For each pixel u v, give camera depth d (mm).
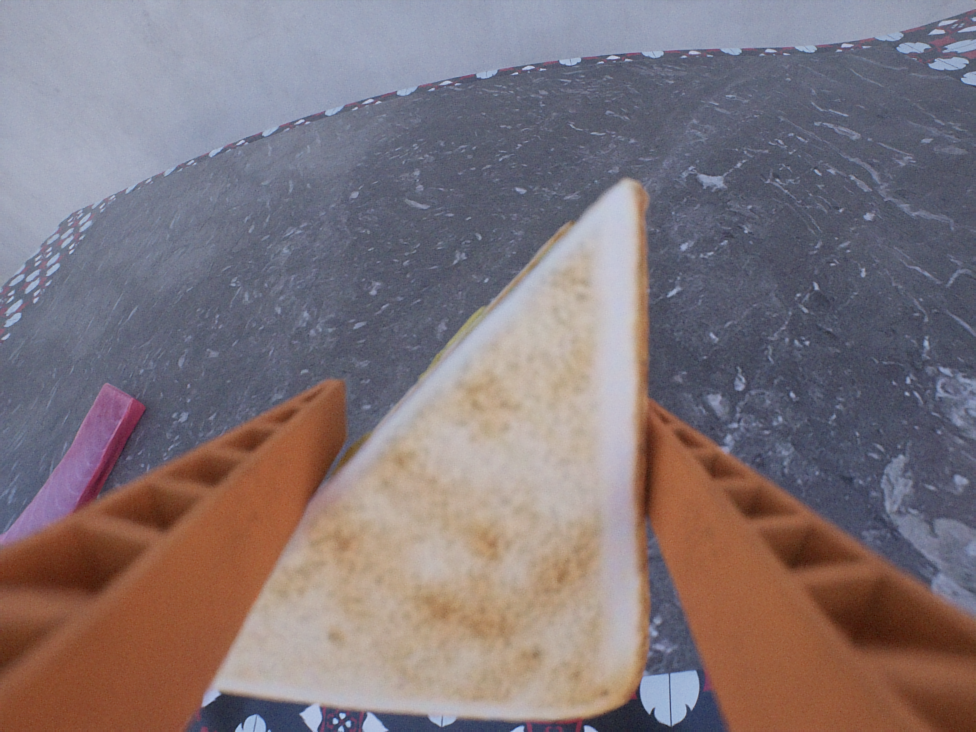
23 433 471
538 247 441
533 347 80
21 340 611
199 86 956
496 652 79
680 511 71
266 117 1048
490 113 612
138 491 51
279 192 619
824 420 287
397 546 79
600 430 80
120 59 877
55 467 422
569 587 80
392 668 79
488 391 80
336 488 81
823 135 462
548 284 80
